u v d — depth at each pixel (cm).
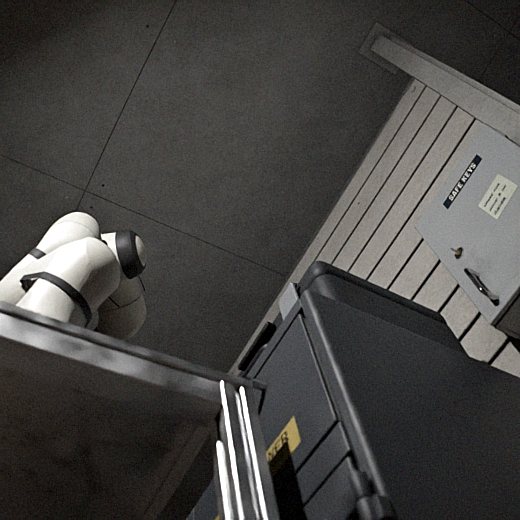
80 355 60.1
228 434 60.3
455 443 64.5
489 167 113.4
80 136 209.7
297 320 78.3
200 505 82.6
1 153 208.5
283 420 71.5
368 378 67.2
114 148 213.4
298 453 65.7
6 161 210.1
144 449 71.1
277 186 228.4
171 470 72.7
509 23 208.9
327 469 59.8
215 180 224.1
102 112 206.8
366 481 52.0
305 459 64.2
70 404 66.5
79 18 190.9
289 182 228.2
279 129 218.0
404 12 203.1
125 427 69.1
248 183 226.3
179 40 198.8
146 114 209.2
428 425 64.9
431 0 202.1
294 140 220.7
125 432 69.4
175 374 64.8
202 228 232.6
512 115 125.0
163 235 231.9
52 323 61.9
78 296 90.9
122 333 140.8
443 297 124.5
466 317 115.9
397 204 154.4
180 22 196.0
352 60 209.2
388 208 157.7
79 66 198.3
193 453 67.9
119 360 62.4
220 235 235.0
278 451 69.6
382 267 149.8
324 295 88.4
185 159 218.8
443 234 119.0
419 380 73.4
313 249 188.4
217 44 201.0
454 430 67.0
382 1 200.5
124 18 193.0
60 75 198.8
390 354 75.5
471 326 115.1
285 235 238.6
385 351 75.5
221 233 234.6
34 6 187.0
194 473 68.7
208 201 227.7
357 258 163.4
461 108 144.0
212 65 204.2
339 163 227.1
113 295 137.2
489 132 117.1
